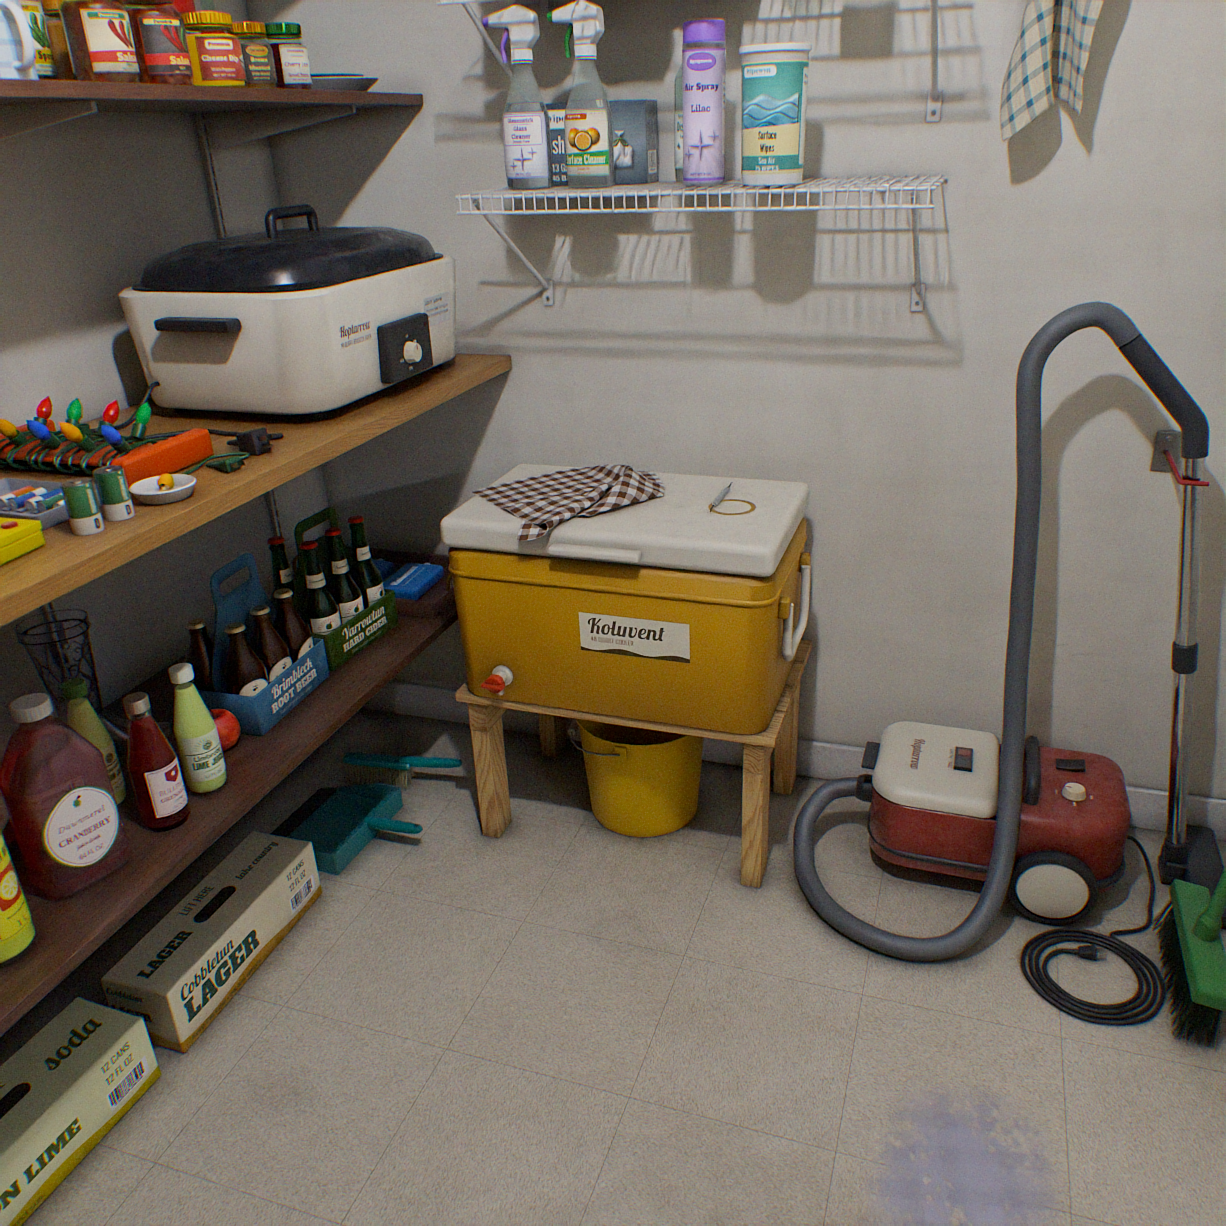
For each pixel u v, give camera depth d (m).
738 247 1.877
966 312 1.798
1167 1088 1.524
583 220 1.948
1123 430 1.795
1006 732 1.807
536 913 1.916
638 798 2.057
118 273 1.764
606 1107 1.529
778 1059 1.597
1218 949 1.627
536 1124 1.507
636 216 1.913
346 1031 1.677
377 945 1.854
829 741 2.243
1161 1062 1.566
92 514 1.201
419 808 2.229
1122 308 1.718
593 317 2.020
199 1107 1.555
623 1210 1.382
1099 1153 1.433
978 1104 1.511
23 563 1.129
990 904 1.761
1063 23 1.569
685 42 1.564
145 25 1.401
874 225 1.788
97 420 1.718
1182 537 1.681
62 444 1.490
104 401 1.765
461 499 2.292
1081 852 1.794
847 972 1.755
